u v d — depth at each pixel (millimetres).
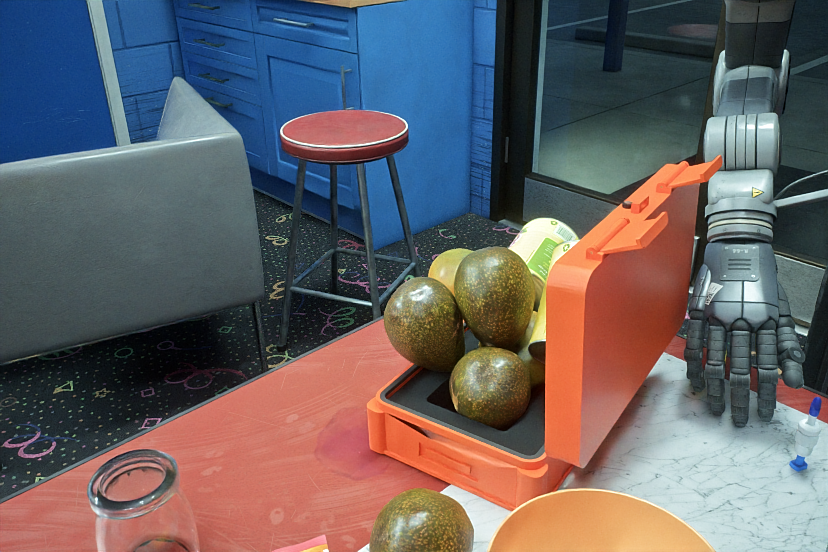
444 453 634
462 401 637
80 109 3152
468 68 2787
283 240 2863
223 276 1760
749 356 667
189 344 2212
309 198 3049
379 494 632
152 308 1714
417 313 650
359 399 750
